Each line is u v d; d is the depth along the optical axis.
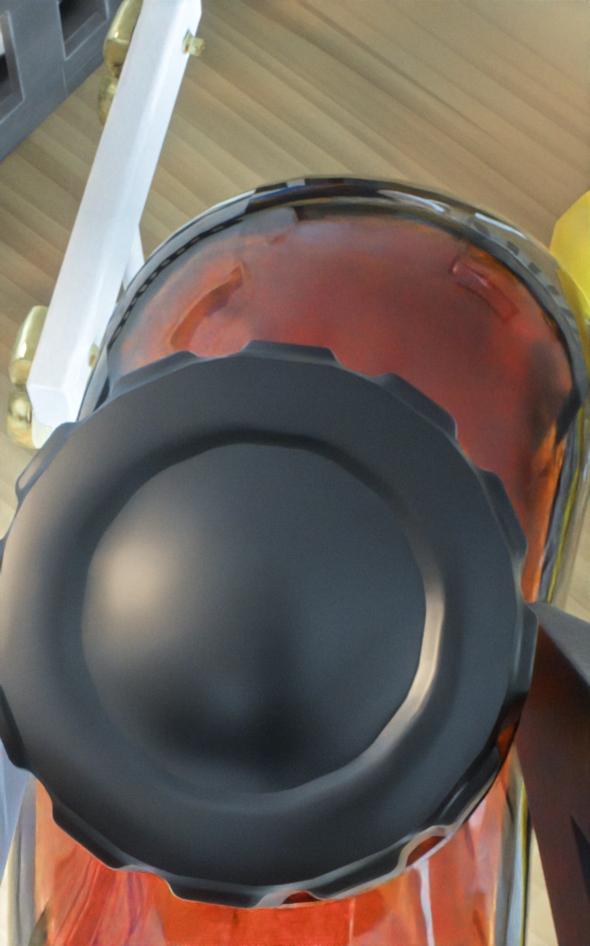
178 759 0.117
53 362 0.291
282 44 0.404
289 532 0.114
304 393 0.115
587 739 0.123
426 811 0.114
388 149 0.398
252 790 0.116
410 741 0.114
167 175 0.401
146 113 0.297
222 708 0.115
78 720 0.117
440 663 0.114
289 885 0.116
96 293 0.293
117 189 0.295
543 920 0.369
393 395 0.115
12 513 0.392
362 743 0.115
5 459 0.394
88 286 0.293
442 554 0.114
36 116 0.398
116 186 0.295
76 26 0.405
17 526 0.119
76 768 0.117
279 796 0.116
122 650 0.117
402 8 0.403
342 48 0.403
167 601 0.115
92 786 0.117
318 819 0.115
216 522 0.115
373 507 0.115
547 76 0.397
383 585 0.114
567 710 0.128
